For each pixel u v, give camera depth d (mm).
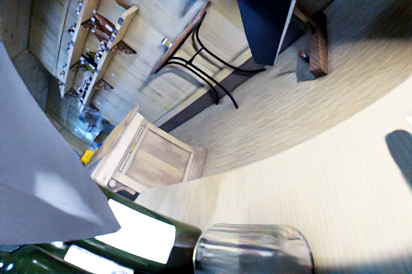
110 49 1717
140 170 977
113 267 110
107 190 152
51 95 4569
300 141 812
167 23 1722
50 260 66
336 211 99
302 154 170
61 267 66
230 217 162
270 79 1468
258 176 189
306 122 876
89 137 5221
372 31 908
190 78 1943
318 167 144
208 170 1165
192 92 2027
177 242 134
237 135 1254
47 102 4916
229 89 1879
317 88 991
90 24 1752
